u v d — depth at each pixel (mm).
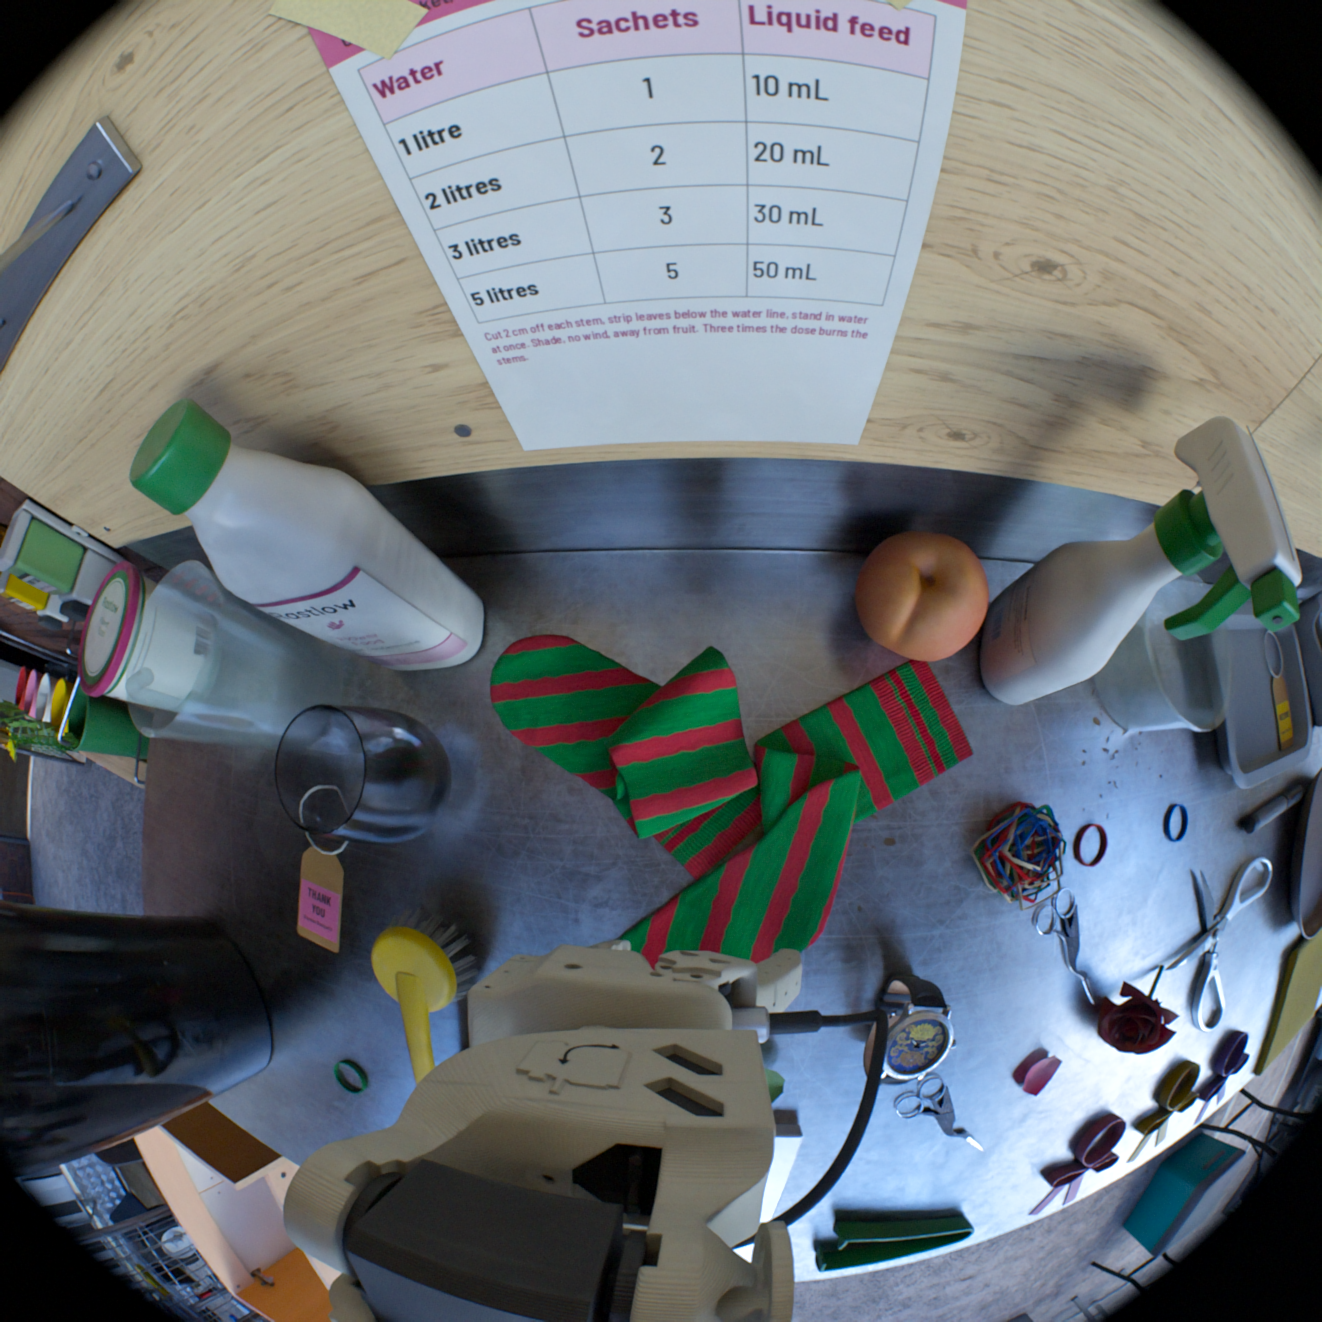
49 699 697
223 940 273
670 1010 90
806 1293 498
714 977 101
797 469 239
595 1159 51
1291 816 158
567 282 135
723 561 324
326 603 206
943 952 227
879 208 95
